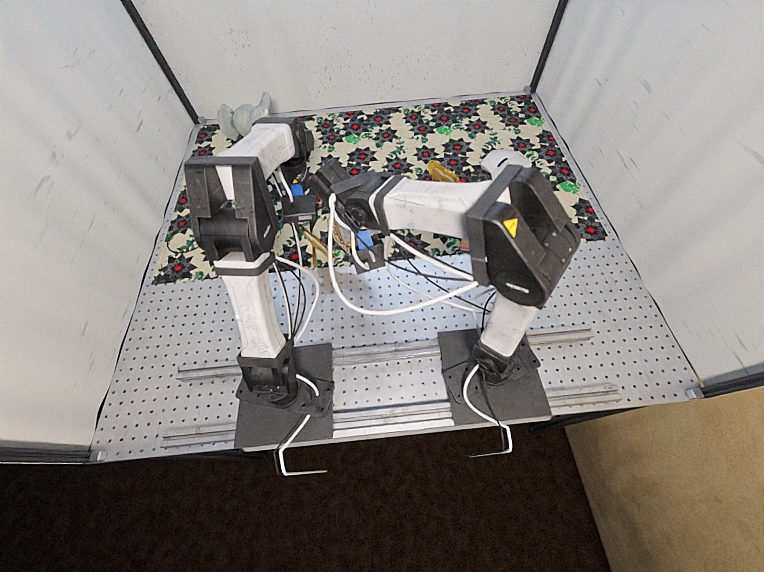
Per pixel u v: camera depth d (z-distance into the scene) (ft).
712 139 2.019
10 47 1.964
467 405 2.129
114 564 4.297
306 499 4.568
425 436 4.903
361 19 3.275
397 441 4.885
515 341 1.594
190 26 3.178
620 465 3.716
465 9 3.272
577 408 2.202
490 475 4.620
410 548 4.253
